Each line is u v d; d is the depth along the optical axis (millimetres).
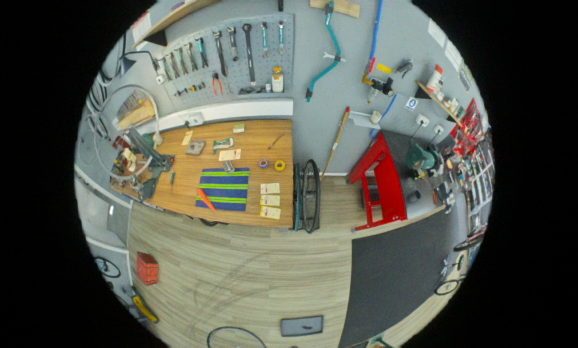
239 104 779
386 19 189
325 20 308
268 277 1165
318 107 857
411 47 261
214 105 785
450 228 1045
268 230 1427
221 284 1073
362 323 675
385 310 702
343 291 1031
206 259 1211
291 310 942
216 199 670
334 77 638
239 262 1236
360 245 1296
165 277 940
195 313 741
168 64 420
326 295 1028
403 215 633
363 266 1159
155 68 386
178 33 271
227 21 317
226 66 573
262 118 962
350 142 1159
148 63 335
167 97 657
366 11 201
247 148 828
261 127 910
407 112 721
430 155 582
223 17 288
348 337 558
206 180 721
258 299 1015
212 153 815
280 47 463
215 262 1207
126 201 1238
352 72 583
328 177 1727
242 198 678
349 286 1055
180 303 768
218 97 765
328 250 1306
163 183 707
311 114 917
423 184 686
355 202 1562
